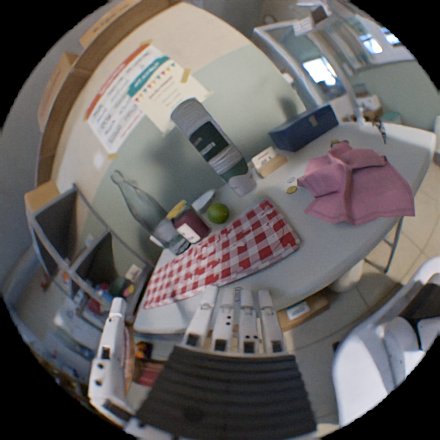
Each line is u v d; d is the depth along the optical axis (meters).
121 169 0.627
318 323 0.470
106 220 0.778
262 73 0.435
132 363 0.226
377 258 0.451
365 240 0.102
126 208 0.743
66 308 1.349
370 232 0.102
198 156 0.634
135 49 0.269
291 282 0.137
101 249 0.919
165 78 0.422
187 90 0.471
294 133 0.377
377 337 0.100
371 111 0.735
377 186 0.121
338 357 0.142
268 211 0.256
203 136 0.239
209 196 0.620
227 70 0.429
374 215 0.104
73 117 0.380
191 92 0.478
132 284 0.880
